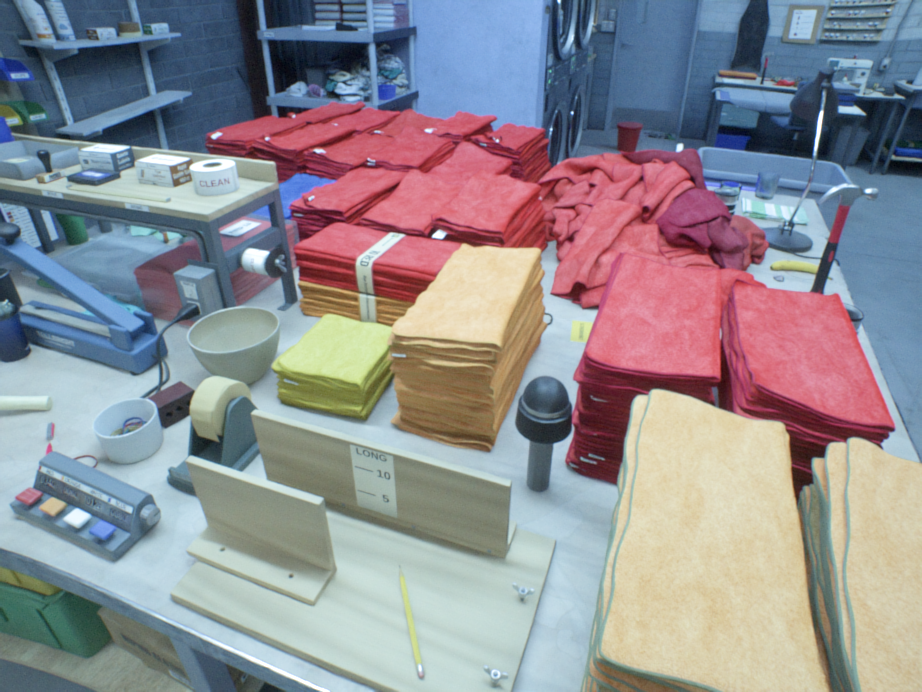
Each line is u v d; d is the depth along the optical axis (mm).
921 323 3253
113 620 1228
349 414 1113
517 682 705
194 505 940
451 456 1043
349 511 912
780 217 2074
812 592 656
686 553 576
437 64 4165
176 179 1317
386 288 1352
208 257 1233
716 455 701
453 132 2323
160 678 1345
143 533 879
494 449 1059
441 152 2165
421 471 812
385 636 738
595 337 942
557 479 998
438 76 4205
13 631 1430
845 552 583
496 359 949
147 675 1351
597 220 1712
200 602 771
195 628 756
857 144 6039
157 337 1167
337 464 872
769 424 755
